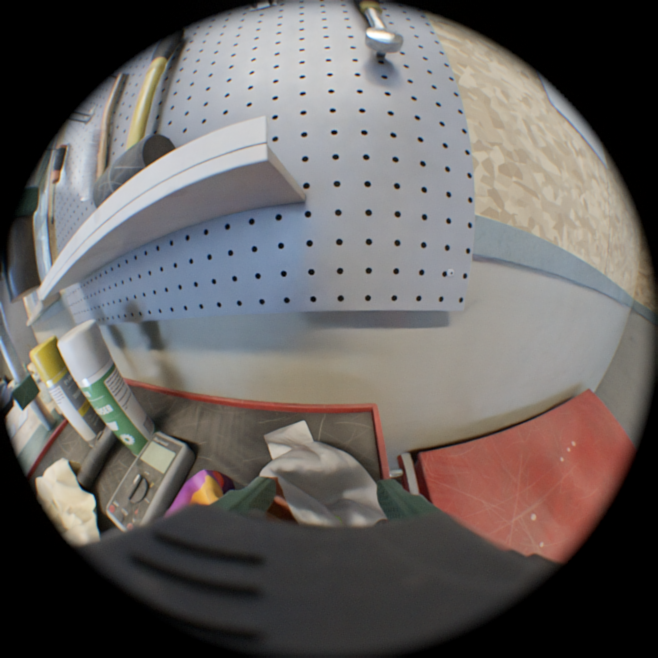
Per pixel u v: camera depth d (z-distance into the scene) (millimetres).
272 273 168
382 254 156
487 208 140
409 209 136
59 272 65
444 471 226
